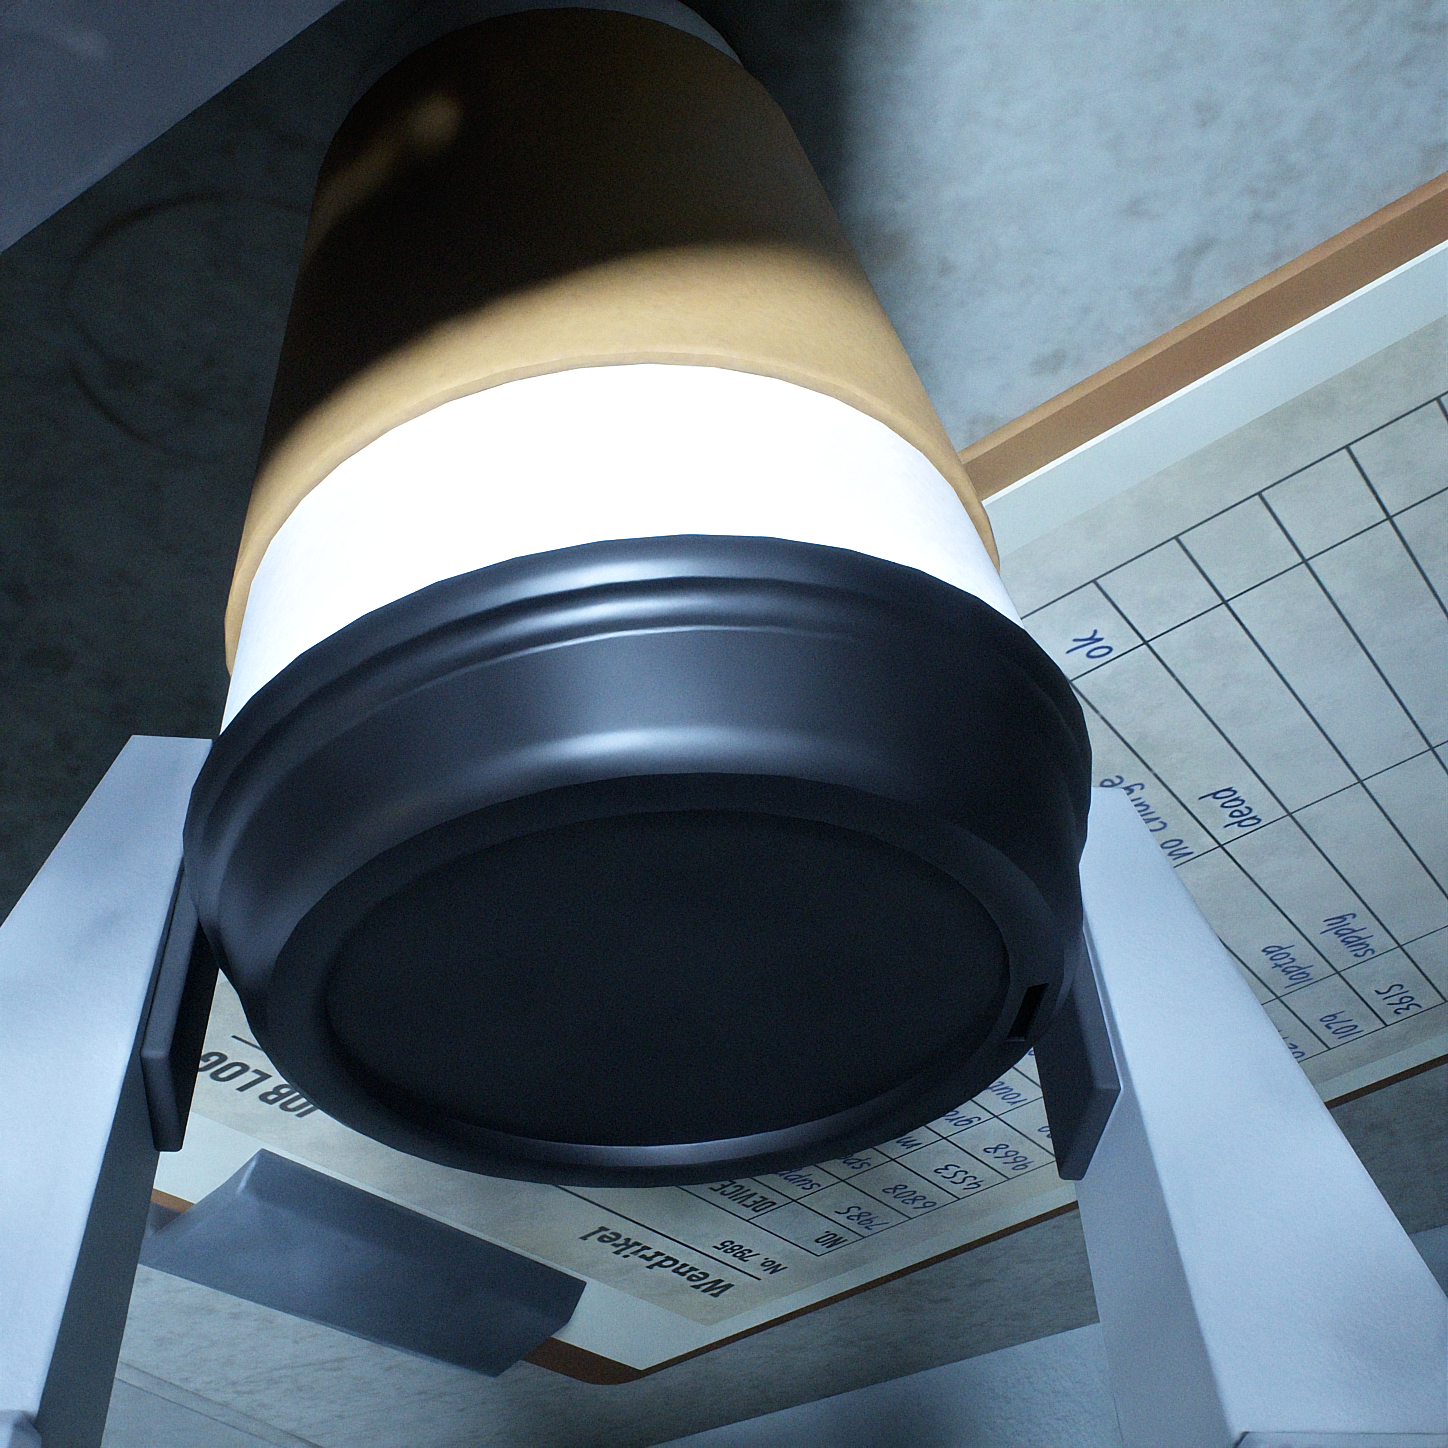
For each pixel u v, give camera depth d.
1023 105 0.203
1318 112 0.208
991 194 0.211
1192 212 0.217
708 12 0.190
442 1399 0.476
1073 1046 0.143
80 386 0.215
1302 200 0.218
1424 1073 0.403
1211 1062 0.137
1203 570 0.260
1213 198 0.216
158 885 0.139
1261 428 0.240
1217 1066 0.136
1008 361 0.231
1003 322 0.226
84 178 0.099
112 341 0.211
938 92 0.200
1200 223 0.218
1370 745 0.298
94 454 0.223
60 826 0.277
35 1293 0.111
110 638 0.248
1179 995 0.142
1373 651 0.279
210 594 0.244
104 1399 0.124
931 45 0.196
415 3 0.185
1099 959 0.144
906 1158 0.392
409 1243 0.381
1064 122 0.205
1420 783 0.308
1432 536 0.260
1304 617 0.270
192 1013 0.139
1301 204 0.218
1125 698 0.280
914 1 0.192
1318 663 0.279
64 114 0.096
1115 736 0.287
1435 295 0.226
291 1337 0.433
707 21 0.190
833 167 0.206
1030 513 0.247
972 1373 0.522
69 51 0.093
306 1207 0.361
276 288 0.209
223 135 0.193
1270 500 0.250
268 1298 0.373
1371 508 0.254
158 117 0.097
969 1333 0.488
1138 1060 0.136
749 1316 0.449
